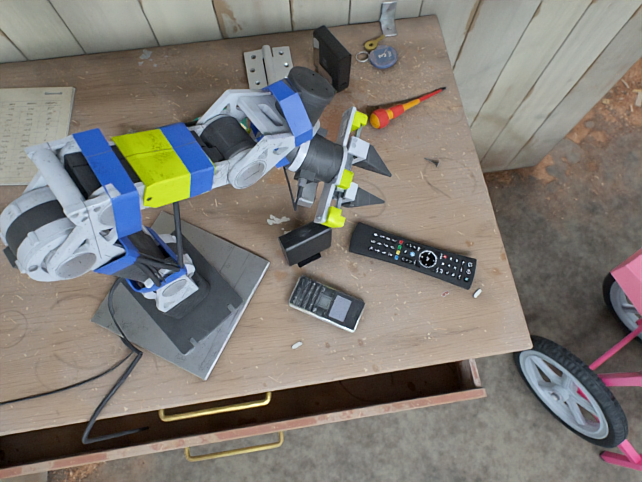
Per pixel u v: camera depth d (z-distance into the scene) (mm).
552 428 1498
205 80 883
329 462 1458
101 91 872
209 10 850
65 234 392
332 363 720
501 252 781
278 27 915
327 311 729
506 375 1549
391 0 895
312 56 905
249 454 1462
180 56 900
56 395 699
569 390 1316
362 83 886
